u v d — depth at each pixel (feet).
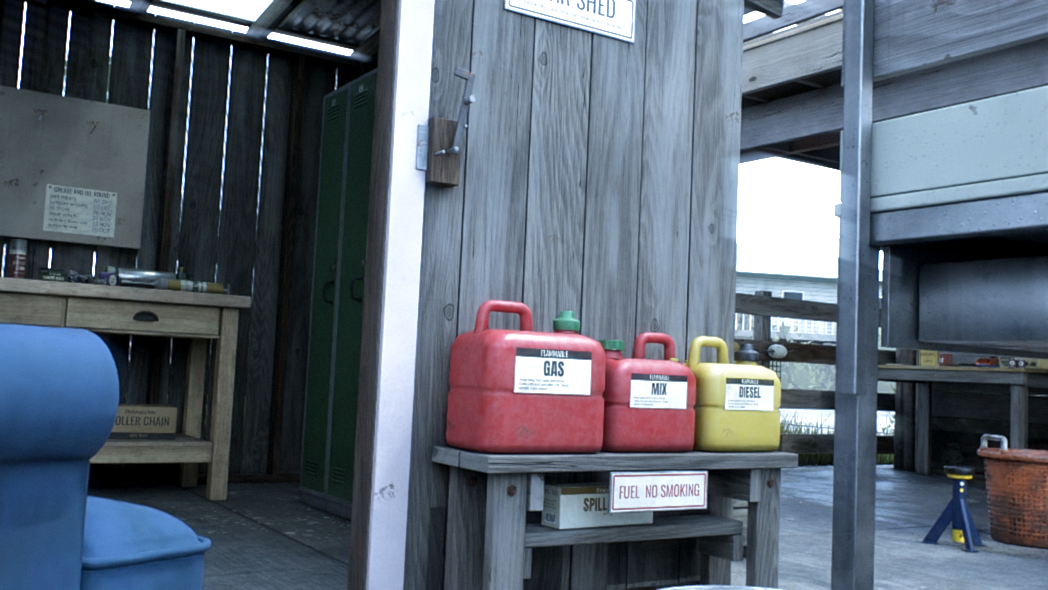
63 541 2.622
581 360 8.010
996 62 15.329
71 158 15.320
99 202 15.501
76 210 15.322
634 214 9.486
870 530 4.419
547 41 9.046
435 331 8.322
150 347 16.101
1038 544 13.381
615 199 9.373
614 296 9.320
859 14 4.475
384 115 8.315
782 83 17.928
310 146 17.721
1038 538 13.384
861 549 4.383
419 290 8.260
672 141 9.781
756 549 8.982
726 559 9.069
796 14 17.670
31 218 14.993
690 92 9.932
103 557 2.744
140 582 2.840
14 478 2.514
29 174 15.003
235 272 16.925
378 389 7.987
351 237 13.818
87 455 2.650
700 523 8.841
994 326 4.243
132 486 15.538
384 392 7.986
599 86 9.329
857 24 4.480
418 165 8.215
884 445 25.540
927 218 4.212
